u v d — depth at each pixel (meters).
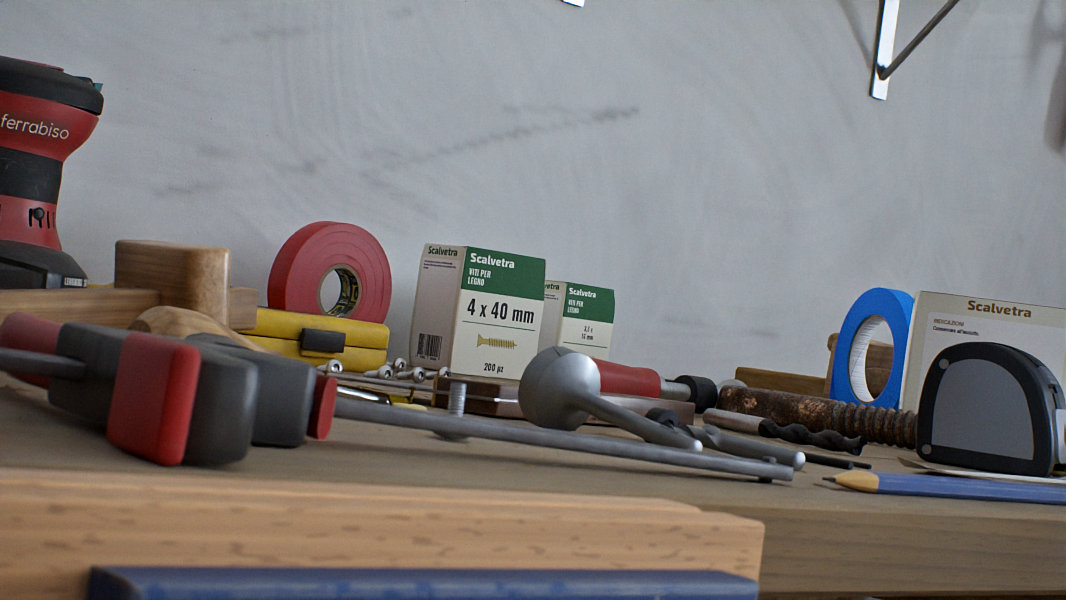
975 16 1.823
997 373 0.871
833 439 0.851
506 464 0.526
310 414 0.492
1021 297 1.925
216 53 1.225
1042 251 1.945
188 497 0.345
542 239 1.441
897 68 1.743
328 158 1.295
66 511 0.321
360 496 0.394
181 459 0.394
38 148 0.919
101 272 1.180
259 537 0.350
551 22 1.431
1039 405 0.859
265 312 0.990
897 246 1.771
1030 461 0.859
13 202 0.911
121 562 0.329
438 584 0.360
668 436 0.663
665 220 1.534
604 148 1.481
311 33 1.276
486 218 1.400
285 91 1.265
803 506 0.537
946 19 1.790
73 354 0.462
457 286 1.237
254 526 0.349
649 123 1.514
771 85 1.619
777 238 1.639
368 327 1.040
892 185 1.758
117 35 1.175
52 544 0.320
